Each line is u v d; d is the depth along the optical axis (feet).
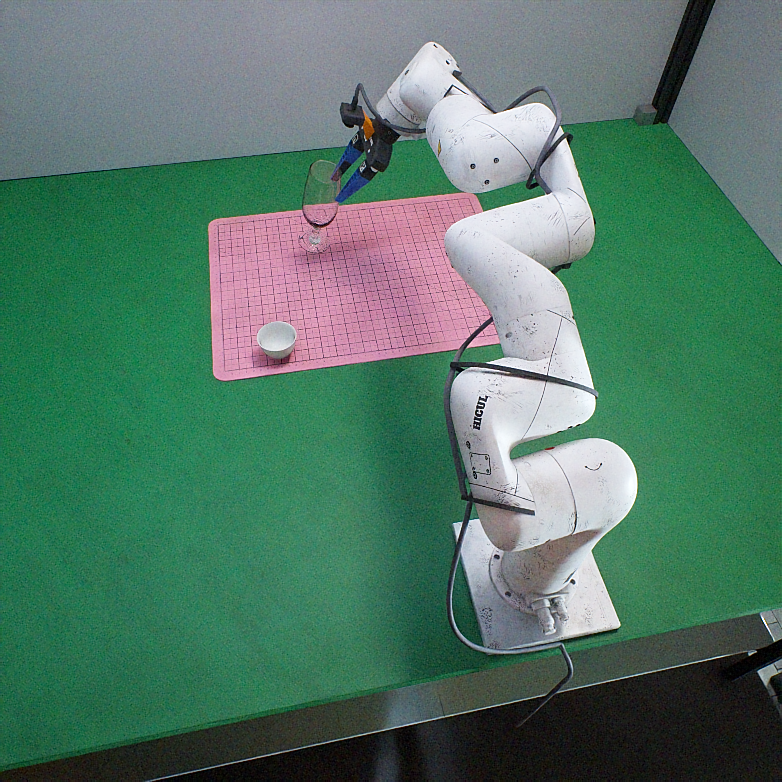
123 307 4.037
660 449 3.477
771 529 3.209
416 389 3.692
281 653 2.823
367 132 3.533
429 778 5.026
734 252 4.432
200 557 3.077
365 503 3.259
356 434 3.504
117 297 4.087
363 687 2.746
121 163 4.856
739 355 3.881
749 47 4.356
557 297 2.216
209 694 2.721
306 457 3.413
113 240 4.406
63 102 4.417
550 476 2.143
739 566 3.092
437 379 3.737
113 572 3.027
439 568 3.063
